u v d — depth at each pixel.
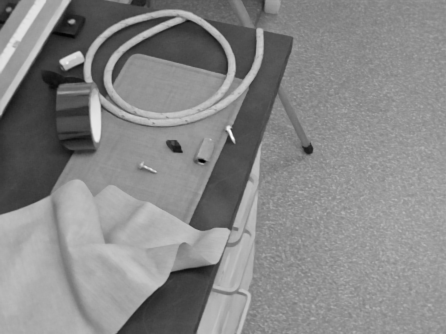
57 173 0.941
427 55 2.173
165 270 0.794
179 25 1.094
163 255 0.810
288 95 2.080
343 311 1.704
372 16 2.267
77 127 0.898
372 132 2.006
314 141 1.988
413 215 1.854
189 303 0.838
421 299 1.720
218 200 0.918
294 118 1.866
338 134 2.001
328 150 1.971
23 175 0.939
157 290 0.847
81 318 0.824
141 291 0.776
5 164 0.949
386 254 1.790
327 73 2.129
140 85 1.021
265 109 1.001
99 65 1.048
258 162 1.303
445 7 2.296
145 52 1.062
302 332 1.675
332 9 2.284
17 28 1.050
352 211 1.861
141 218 0.862
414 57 2.168
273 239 1.815
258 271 1.765
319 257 1.786
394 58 2.165
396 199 1.881
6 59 1.014
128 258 0.789
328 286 1.741
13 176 0.938
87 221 0.839
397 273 1.760
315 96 2.079
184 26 1.093
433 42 2.205
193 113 0.984
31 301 0.836
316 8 2.286
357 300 1.720
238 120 0.990
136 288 0.777
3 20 1.091
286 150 1.970
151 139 0.967
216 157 0.951
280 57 1.057
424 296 1.724
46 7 1.074
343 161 1.950
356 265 1.773
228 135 0.976
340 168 1.937
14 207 0.911
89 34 1.084
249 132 0.979
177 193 0.919
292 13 2.272
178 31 1.087
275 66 1.047
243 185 0.933
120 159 0.949
